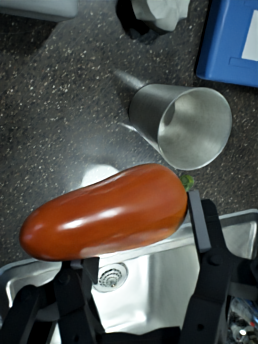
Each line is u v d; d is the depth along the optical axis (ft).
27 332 0.440
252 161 1.401
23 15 0.818
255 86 1.167
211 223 0.497
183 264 1.776
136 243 0.476
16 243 1.145
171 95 0.865
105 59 1.007
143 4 0.877
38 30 0.910
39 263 1.198
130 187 0.469
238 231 1.534
